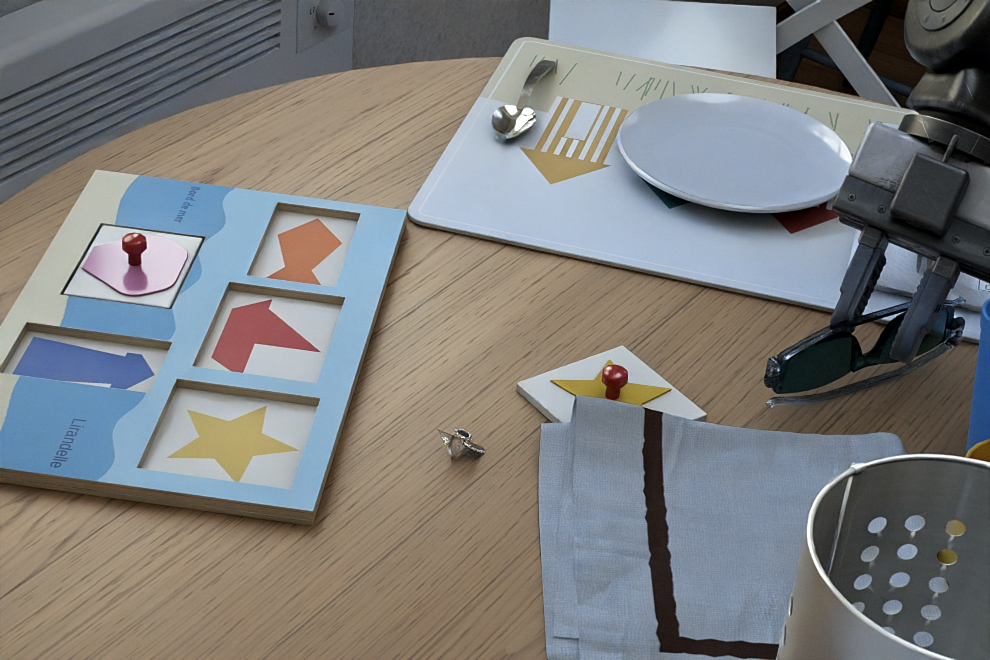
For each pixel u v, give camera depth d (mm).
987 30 999
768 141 1291
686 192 1216
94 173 1186
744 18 1727
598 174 1249
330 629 878
